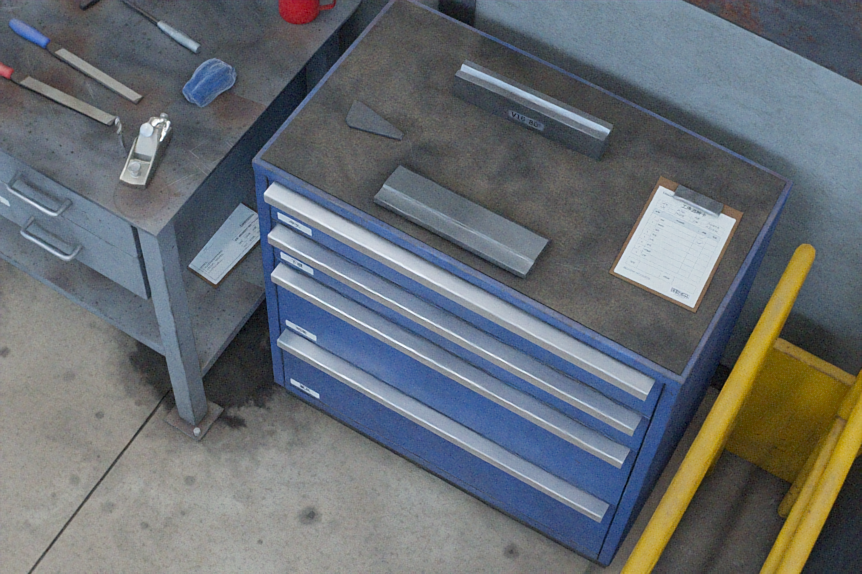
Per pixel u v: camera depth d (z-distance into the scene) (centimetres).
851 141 253.2
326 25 278.6
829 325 295.7
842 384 280.8
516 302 241.3
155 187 254.9
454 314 256.8
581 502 279.2
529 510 300.4
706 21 251.2
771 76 252.5
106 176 255.8
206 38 275.3
